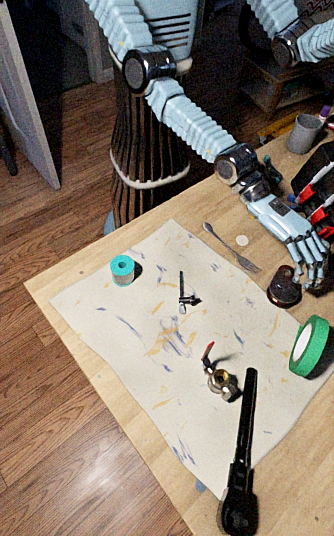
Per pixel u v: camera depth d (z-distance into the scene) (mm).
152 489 1275
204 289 783
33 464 1298
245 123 2618
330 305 780
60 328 712
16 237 1888
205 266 819
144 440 604
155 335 714
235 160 643
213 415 633
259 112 2713
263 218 659
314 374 687
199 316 745
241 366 688
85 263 805
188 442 605
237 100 2792
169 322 733
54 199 2063
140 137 1157
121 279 748
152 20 856
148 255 827
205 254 839
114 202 1434
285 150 1089
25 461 1302
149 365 678
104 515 1224
